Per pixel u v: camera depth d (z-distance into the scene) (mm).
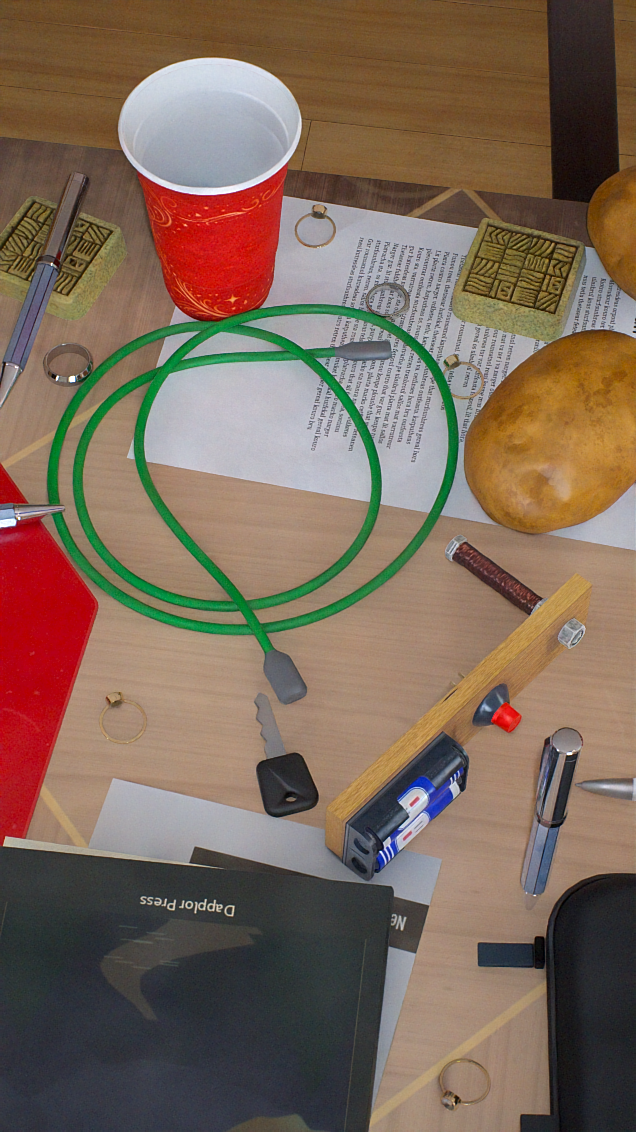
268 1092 960
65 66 2313
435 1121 971
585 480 1078
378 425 1154
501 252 1195
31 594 1100
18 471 1139
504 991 1001
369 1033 973
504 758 1059
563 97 1235
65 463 1142
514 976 1004
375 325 1184
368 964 989
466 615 1098
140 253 1210
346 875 1025
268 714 1065
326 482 1136
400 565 1107
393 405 1160
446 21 2347
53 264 1174
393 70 2312
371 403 1161
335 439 1149
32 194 1230
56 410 1158
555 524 1088
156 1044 970
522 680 1068
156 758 1058
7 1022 975
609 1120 931
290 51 2325
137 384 1162
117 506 1129
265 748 1056
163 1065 966
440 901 1022
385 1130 969
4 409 1158
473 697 1033
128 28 2341
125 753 1059
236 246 1132
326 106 2287
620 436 1080
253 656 1086
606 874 1003
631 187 1157
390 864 1028
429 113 2283
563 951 977
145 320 1187
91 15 2350
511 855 1034
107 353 1176
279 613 1098
